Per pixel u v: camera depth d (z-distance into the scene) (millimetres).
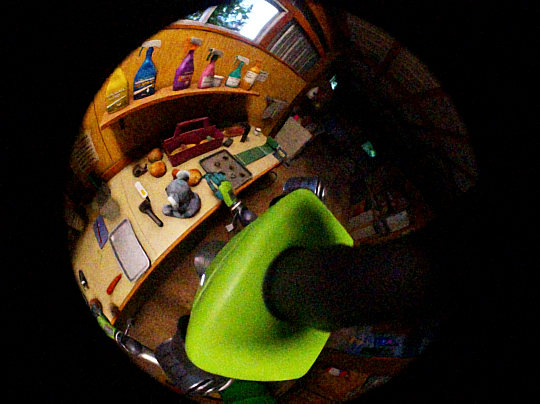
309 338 73
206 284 92
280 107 1153
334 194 3232
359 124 3736
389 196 2539
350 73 1016
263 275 88
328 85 1456
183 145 493
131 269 207
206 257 985
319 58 644
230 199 429
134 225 288
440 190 800
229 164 699
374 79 676
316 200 170
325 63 649
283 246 110
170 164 489
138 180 350
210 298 64
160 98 177
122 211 256
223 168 665
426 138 631
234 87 463
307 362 52
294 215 133
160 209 395
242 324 60
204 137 626
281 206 135
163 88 193
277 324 71
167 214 380
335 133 4710
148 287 374
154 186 404
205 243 1151
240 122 973
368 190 3088
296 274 67
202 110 548
